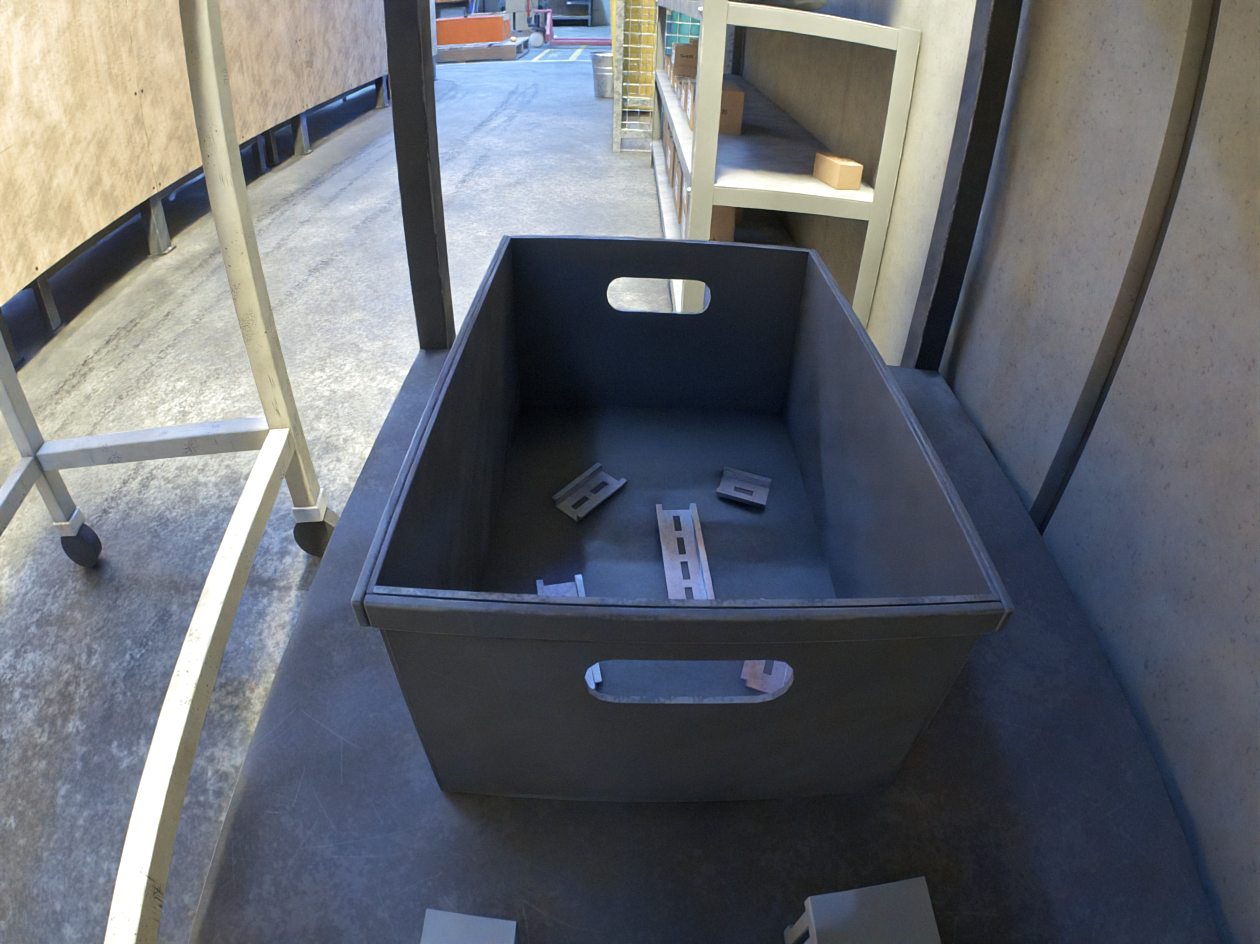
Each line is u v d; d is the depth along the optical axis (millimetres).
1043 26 501
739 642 258
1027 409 599
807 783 349
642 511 541
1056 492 564
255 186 2306
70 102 1162
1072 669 424
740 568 496
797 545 517
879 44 790
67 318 1423
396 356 1231
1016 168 592
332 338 1286
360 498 544
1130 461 440
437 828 337
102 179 1367
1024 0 524
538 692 288
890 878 319
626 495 555
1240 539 313
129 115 1428
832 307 496
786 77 1552
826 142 1255
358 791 348
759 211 1691
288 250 1699
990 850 325
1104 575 468
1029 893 301
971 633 260
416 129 597
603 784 343
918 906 253
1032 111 547
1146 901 280
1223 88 289
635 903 312
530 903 309
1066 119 492
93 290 1566
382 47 3403
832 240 1244
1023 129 569
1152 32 350
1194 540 361
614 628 251
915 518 345
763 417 653
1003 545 529
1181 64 327
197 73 455
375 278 1524
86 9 1117
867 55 992
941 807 350
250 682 666
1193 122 339
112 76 1308
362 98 4051
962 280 692
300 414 1074
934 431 659
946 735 389
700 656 272
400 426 626
